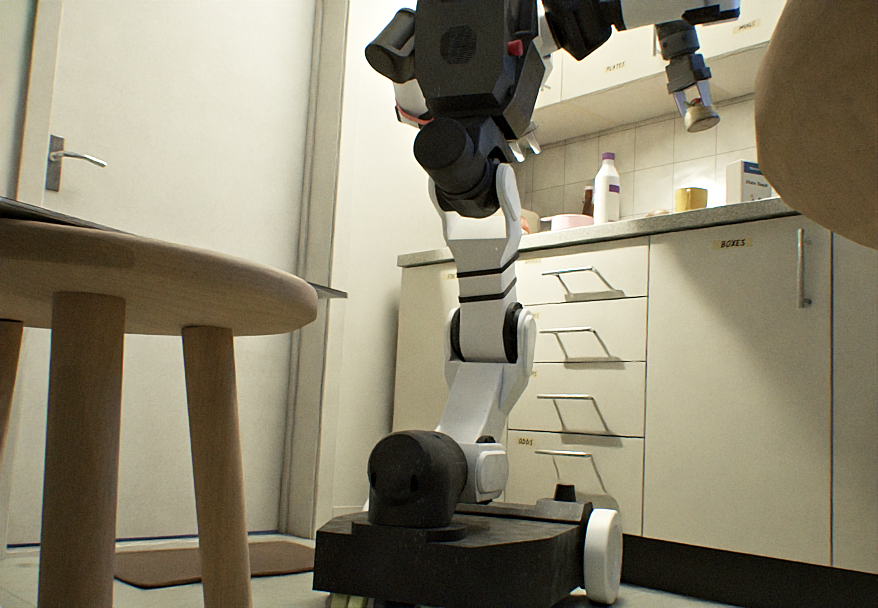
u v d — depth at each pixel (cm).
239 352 273.0
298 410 280.4
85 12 246.3
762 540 190.4
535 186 329.4
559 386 236.4
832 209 18.8
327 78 290.4
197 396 54.3
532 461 240.2
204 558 54.5
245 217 276.8
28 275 36.3
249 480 273.1
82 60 245.1
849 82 12.6
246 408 273.6
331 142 284.3
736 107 271.6
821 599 186.1
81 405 39.1
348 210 282.2
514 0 188.9
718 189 272.9
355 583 157.0
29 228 35.8
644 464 215.0
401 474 155.9
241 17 279.5
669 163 287.2
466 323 201.3
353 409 281.3
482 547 152.7
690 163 281.4
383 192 294.1
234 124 275.9
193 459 54.8
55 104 239.5
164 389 256.1
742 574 199.4
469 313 201.1
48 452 39.1
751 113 267.7
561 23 189.9
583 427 228.9
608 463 221.9
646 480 213.3
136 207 253.3
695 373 206.9
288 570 209.0
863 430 177.7
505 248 195.0
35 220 38.3
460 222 204.3
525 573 161.5
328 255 278.2
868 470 176.1
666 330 214.1
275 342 281.8
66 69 242.0
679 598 204.9
